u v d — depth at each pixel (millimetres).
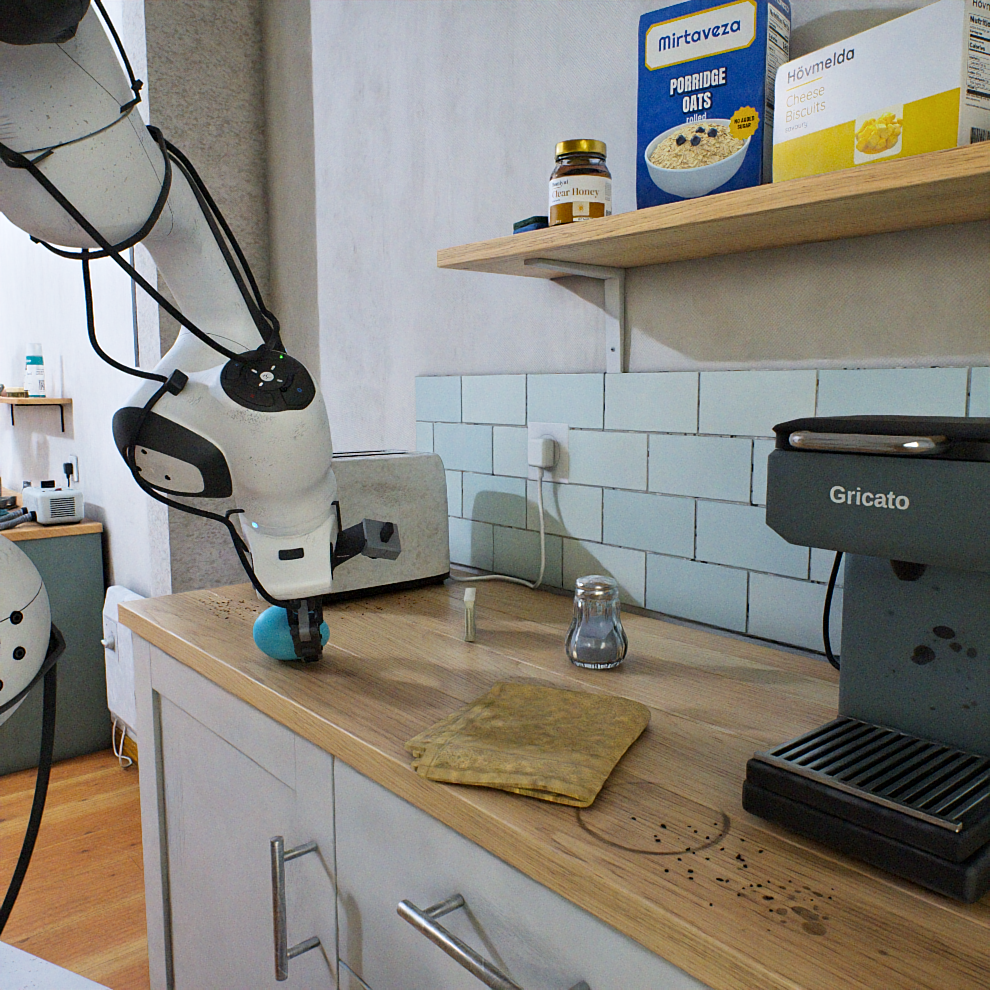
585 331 1181
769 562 985
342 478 1166
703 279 1032
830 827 539
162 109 1686
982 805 513
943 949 455
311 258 1717
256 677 884
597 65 1129
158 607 1166
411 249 1465
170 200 635
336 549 841
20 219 575
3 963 672
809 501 544
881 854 515
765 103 860
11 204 566
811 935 467
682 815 598
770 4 853
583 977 563
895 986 427
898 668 618
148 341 1767
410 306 1480
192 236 689
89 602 2812
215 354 754
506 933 620
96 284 2729
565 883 548
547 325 1235
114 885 2098
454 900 652
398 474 1222
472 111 1321
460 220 1362
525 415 1273
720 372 1015
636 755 695
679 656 949
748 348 994
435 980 694
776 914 486
